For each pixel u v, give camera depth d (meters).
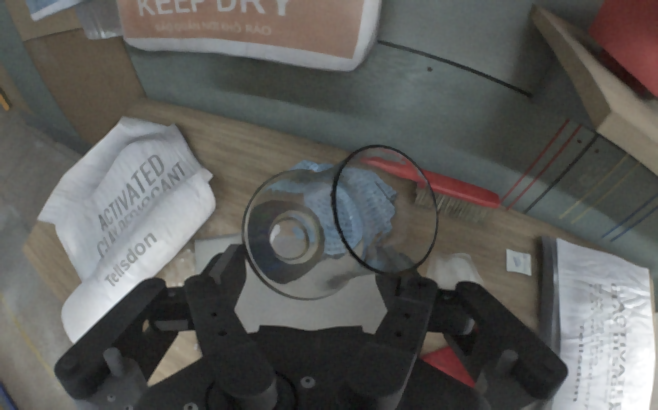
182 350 0.350
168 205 0.383
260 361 0.052
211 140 0.577
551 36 0.178
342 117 0.507
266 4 0.174
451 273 0.437
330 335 0.074
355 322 0.389
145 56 0.531
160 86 0.609
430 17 0.300
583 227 0.456
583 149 0.338
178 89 0.597
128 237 0.342
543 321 0.367
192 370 0.055
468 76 0.347
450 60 0.339
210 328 0.064
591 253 0.379
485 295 0.089
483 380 0.060
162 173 0.472
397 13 0.313
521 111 0.348
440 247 0.463
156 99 0.661
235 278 0.121
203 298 0.085
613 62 0.137
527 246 0.466
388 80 0.408
